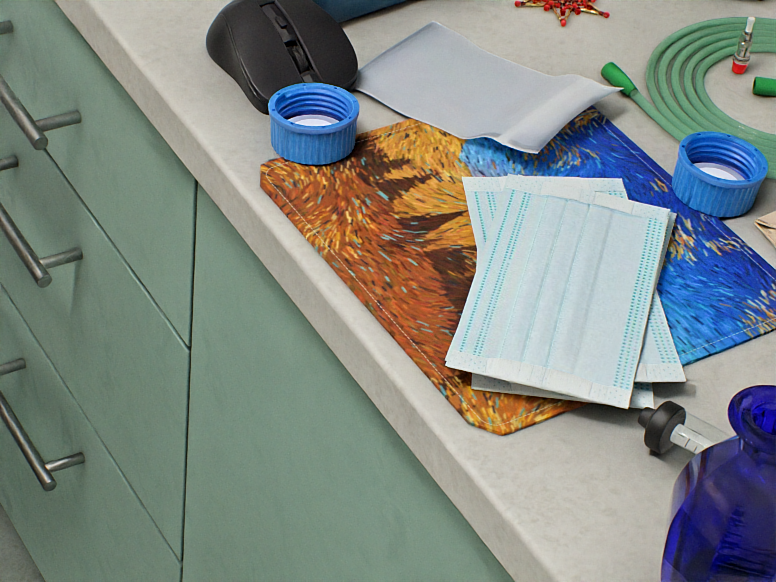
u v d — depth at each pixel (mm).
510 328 1030
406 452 1081
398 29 1277
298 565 1272
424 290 1074
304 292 1092
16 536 2067
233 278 1233
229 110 1190
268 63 1188
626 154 1190
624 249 1093
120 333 1460
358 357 1053
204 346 1312
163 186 1296
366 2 1270
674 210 1152
